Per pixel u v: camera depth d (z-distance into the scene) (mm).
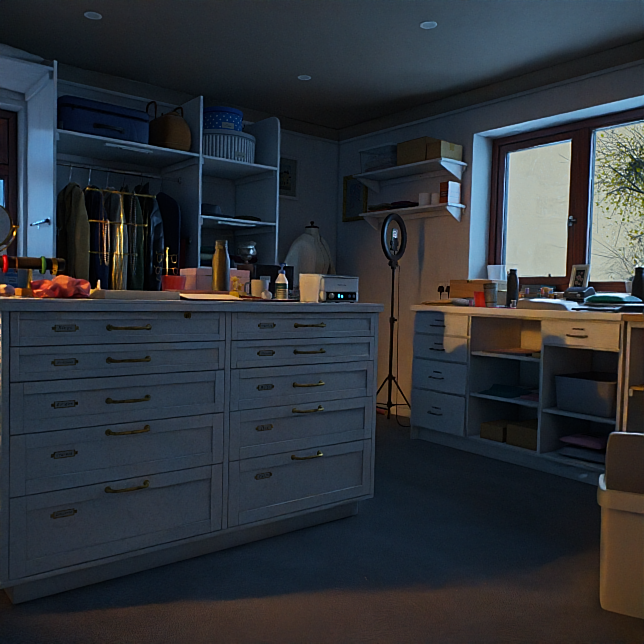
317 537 2463
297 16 3277
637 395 3100
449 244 4641
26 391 1827
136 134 3920
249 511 2328
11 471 1812
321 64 3953
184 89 4512
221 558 2246
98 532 1985
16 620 1794
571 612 1922
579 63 3783
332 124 5339
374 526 2596
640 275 3335
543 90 4026
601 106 3756
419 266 4876
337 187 5640
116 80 4313
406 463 3590
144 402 2058
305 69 4048
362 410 2664
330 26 3389
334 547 2370
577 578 2158
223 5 3173
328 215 5592
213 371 2205
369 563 2236
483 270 4607
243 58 3885
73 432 1916
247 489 2324
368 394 2673
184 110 4310
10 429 1805
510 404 4097
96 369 1950
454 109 4579
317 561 2242
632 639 1777
